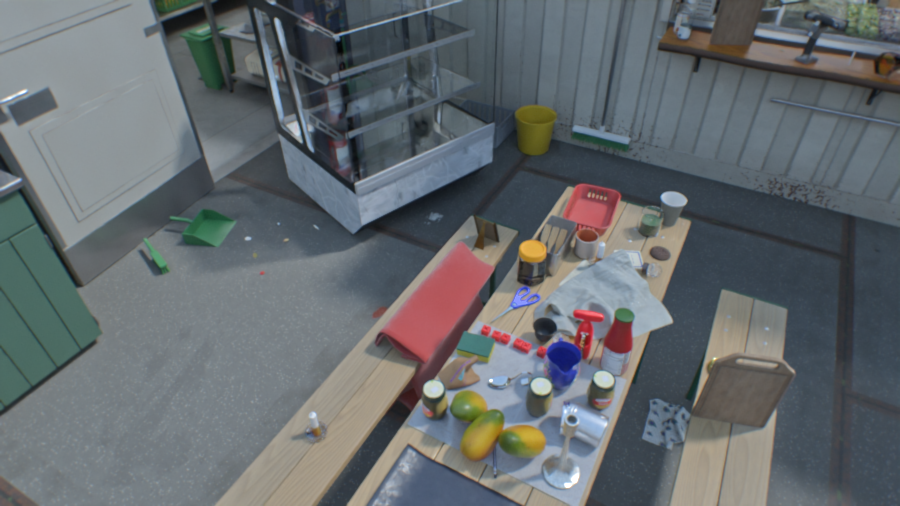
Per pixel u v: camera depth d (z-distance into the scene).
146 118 3.127
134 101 3.034
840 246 3.273
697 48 3.116
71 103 2.734
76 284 3.057
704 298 2.962
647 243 2.111
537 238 2.010
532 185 3.752
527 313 1.846
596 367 1.682
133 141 3.089
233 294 2.996
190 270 3.138
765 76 3.312
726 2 3.012
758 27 3.298
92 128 2.856
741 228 3.402
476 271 2.367
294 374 2.604
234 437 2.363
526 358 1.705
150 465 2.270
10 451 2.319
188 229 3.318
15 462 2.282
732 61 3.047
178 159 3.406
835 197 3.484
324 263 3.178
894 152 3.217
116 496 2.175
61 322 2.523
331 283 3.056
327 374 2.604
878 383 2.556
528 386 1.629
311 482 1.728
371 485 1.411
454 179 3.508
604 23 3.561
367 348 2.120
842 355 2.676
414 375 2.172
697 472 1.748
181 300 2.964
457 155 3.421
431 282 2.256
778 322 2.211
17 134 2.546
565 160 3.984
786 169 3.550
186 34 4.607
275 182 3.789
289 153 3.565
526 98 4.147
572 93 3.952
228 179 3.818
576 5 3.599
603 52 3.680
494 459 1.451
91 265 3.047
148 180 3.247
